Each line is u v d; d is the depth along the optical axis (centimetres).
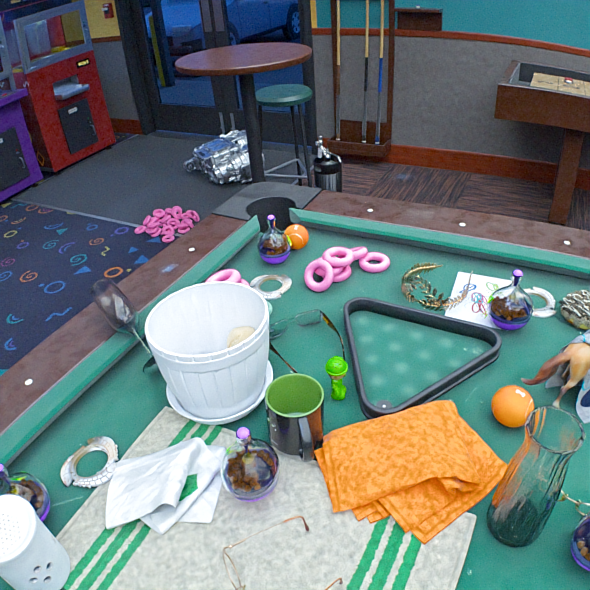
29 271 277.1
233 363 72.4
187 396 76.5
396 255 120.0
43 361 91.2
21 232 319.7
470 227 119.8
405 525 63.3
